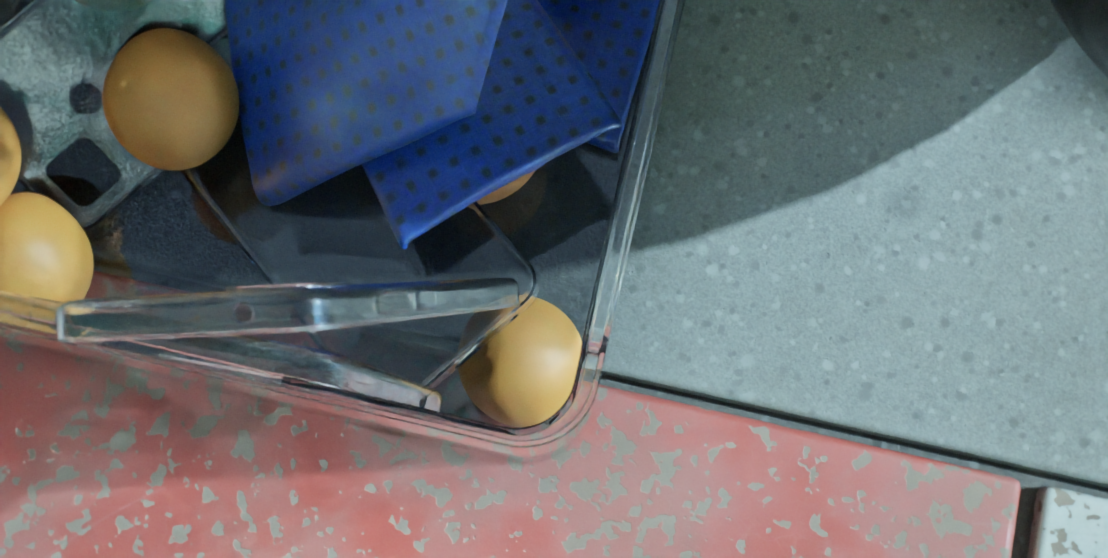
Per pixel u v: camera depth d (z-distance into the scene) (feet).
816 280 1.795
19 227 1.638
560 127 1.609
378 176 1.603
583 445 1.745
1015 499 1.728
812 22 1.879
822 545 1.715
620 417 1.753
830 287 1.793
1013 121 1.844
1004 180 1.825
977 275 1.795
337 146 1.577
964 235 1.808
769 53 1.869
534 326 1.615
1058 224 1.811
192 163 1.639
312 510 1.728
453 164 1.591
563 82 1.627
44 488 1.737
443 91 1.489
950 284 1.793
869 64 1.864
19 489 1.737
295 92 1.615
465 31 1.443
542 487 1.733
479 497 1.731
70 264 1.671
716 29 1.878
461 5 1.436
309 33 1.579
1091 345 1.773
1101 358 1.769
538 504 1.728
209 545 1.719
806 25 1.878
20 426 1.755
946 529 1.718
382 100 1.539
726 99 1.854
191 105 1.583
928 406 1.756
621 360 1.772
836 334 1.778
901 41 1.872
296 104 1.616
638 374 1.769
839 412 1.755
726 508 1.726
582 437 1.748
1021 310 1.784
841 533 1.718
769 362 1.770
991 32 1.874
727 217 1.816
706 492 1.731
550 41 1.650
